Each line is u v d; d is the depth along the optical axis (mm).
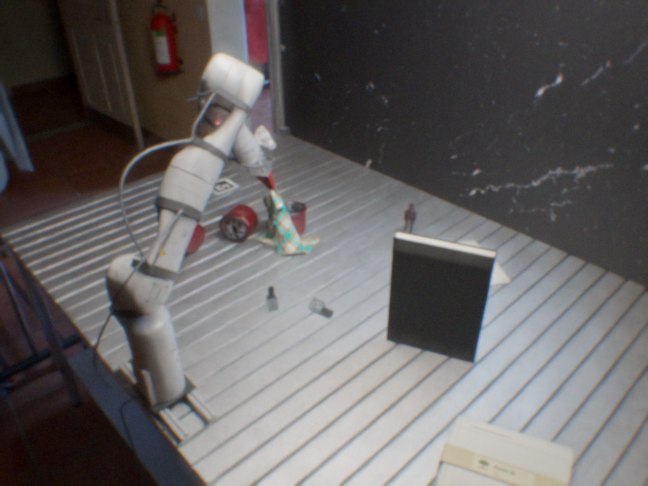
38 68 5739
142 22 3911
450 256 1137
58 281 1542
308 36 2093
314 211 1860
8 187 3907
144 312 992
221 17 3380
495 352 1296
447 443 1086
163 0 3599
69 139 4639
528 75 1509
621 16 1277
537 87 1503
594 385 1206
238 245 1689
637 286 1501
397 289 1237
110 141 4590
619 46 1307
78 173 4083
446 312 1218
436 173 1894
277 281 1548
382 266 1591
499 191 1732
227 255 1645
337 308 1436
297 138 2392
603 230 1525
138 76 4291
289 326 1383
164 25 3490
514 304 1461
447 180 1871
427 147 1878
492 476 972
